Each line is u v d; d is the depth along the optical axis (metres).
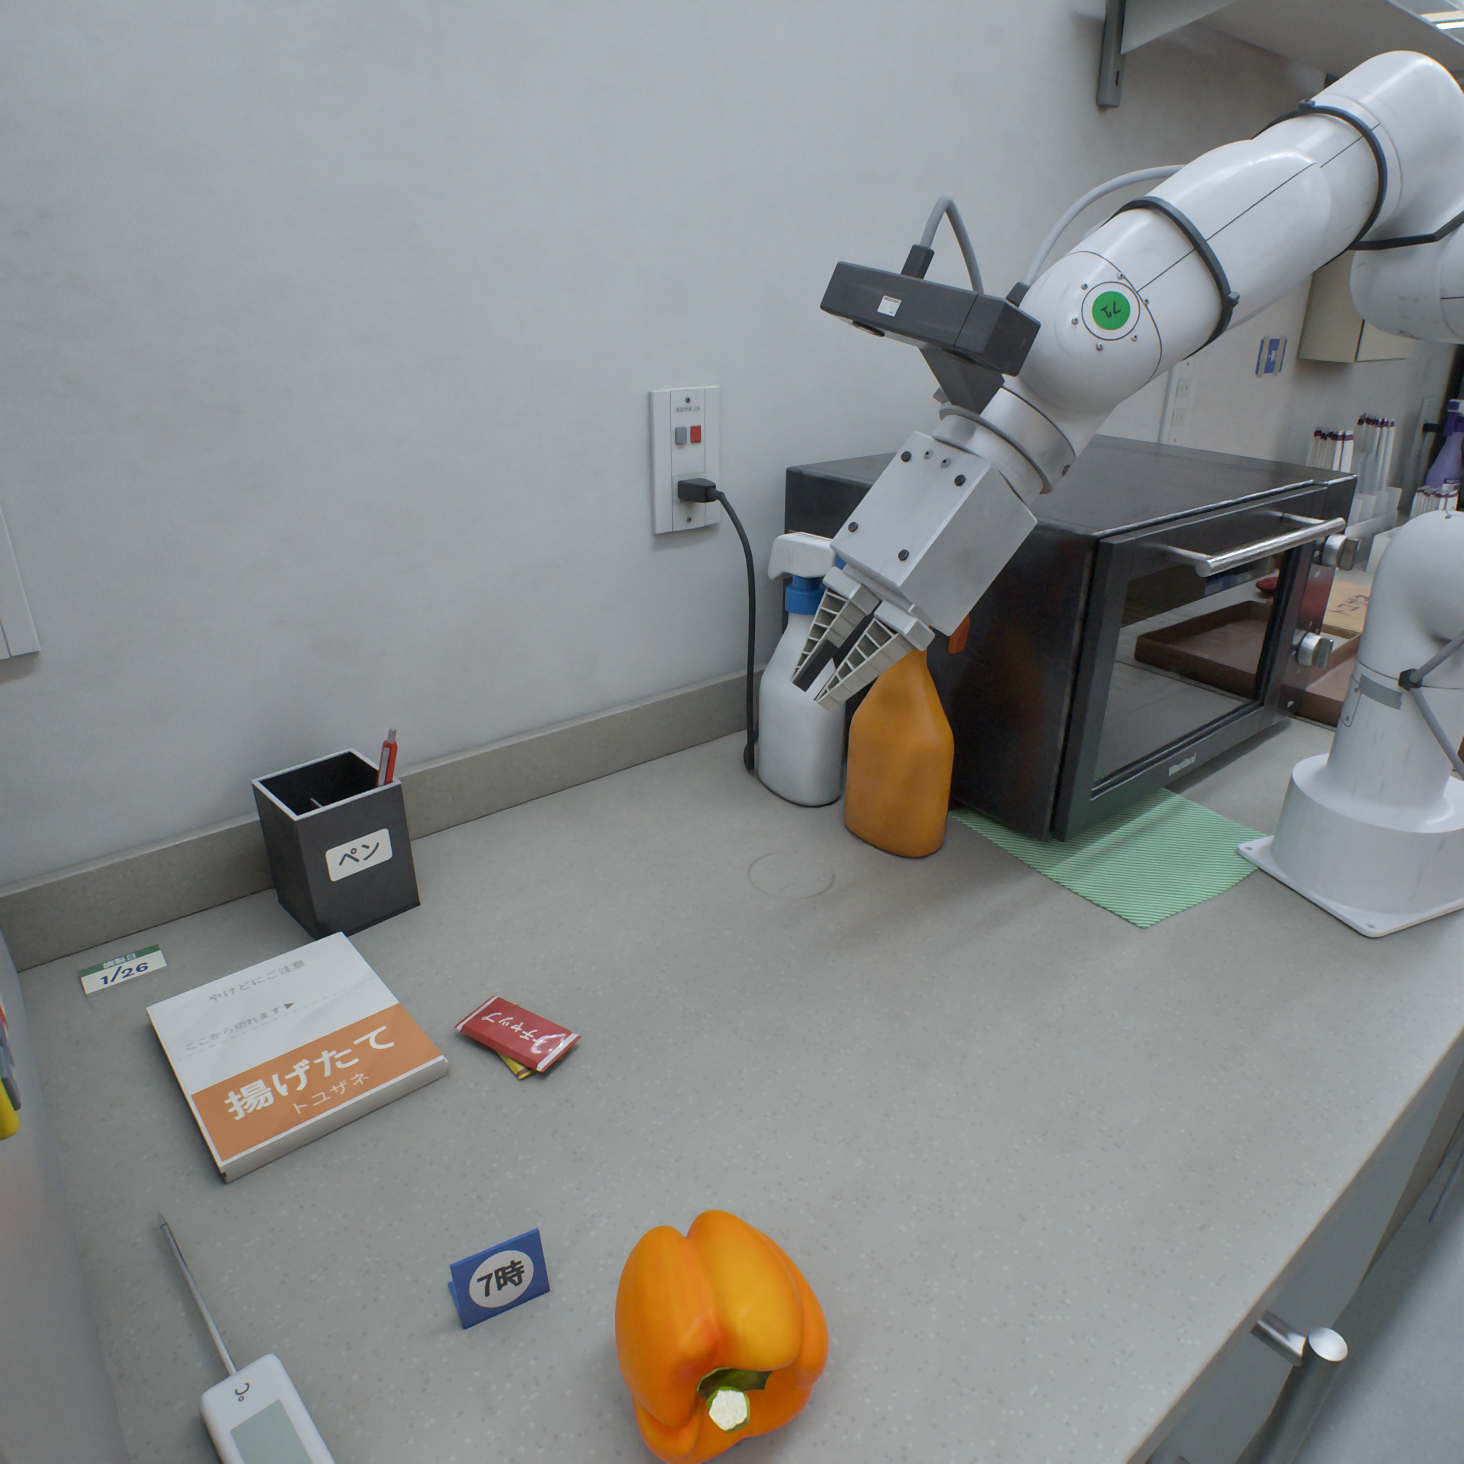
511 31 0.644
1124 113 1.066
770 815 0.835
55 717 0.612
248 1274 0.441
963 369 0.489
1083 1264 0.450
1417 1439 1.066
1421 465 2.059
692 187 0.769
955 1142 0.518
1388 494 1.612
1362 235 0.506
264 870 0.722
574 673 0.856
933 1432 0.381
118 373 0.572
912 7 0.841
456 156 0.651
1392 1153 0.824
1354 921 0.684
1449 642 0.642
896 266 0.931
